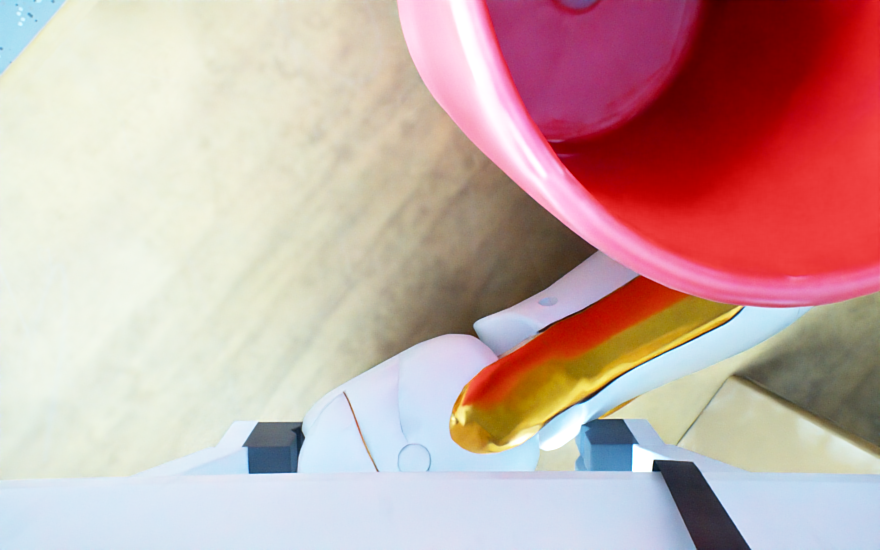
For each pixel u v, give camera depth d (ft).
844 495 0.377
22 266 0.584
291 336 0.642
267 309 0.633
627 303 0.552
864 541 0.338
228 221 0.612
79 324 0.601
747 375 0.758
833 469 0.601
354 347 0.657
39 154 0.572
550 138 0.632
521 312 0.558
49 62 0.562
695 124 0.593
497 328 0.572
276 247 0.625
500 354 0.579
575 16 0.613
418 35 0.447
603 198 0.451
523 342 0.545
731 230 0.434
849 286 0.378
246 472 0.514
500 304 0.681
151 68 0.578
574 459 0.730
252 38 0.590
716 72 0.613
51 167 0.575
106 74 0.572
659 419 0.744
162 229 0.601
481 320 0.585
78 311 0.599
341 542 0.335
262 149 0.607
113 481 0.398
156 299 0.611
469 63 0.315
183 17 0.576
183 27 0.578
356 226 0.637
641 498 0.372
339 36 0.605
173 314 0.616
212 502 0.371
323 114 0.613
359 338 0.656
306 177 0.619
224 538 0.340
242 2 0.584
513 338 0.565
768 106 0.549
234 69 0.591
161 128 0.587
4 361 0.594
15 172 0.571
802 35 0.551
